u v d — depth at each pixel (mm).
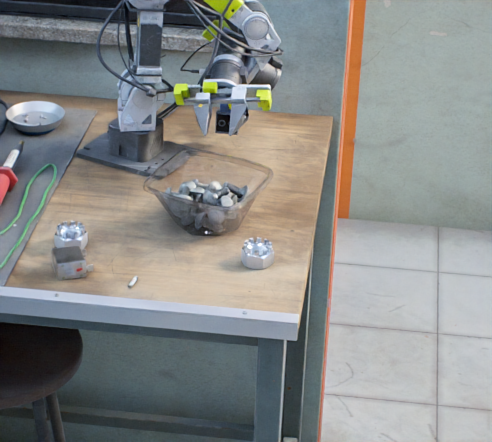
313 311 2916
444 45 3877
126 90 2413
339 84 2654
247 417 3075
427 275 3912
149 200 2360
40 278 2127
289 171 2474
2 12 2688
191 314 2049
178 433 3048
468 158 4040
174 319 2057
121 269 2158
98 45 2382
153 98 2415
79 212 2314
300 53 2632
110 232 2259
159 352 3016
